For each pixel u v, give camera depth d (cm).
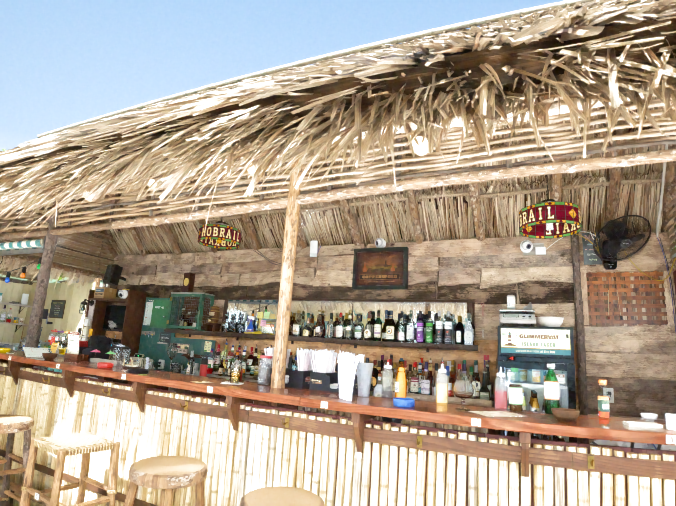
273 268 513.8
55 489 193.7
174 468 189.7
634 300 356.7
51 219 372.6
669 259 348.4
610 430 149.7
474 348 374.8
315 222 495.4
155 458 202.6
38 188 192.6
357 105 131.2
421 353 417.8
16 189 193.0
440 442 183.5
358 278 457.4
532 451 168.1
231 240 397.6
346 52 368.7
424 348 418.2
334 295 475.0
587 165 201.2
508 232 422.4
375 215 464.1
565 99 108.2
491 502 170.8
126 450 258.5
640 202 363.6
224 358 502.1
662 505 147.1
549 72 108.8
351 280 467.3
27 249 386.0
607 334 355.7
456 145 233.3
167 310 546.0
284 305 250.5
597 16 111.6
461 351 402.9
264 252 526.0
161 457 205.3
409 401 189.4
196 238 580.7
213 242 428.2
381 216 462.3
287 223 263.2
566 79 107.7
